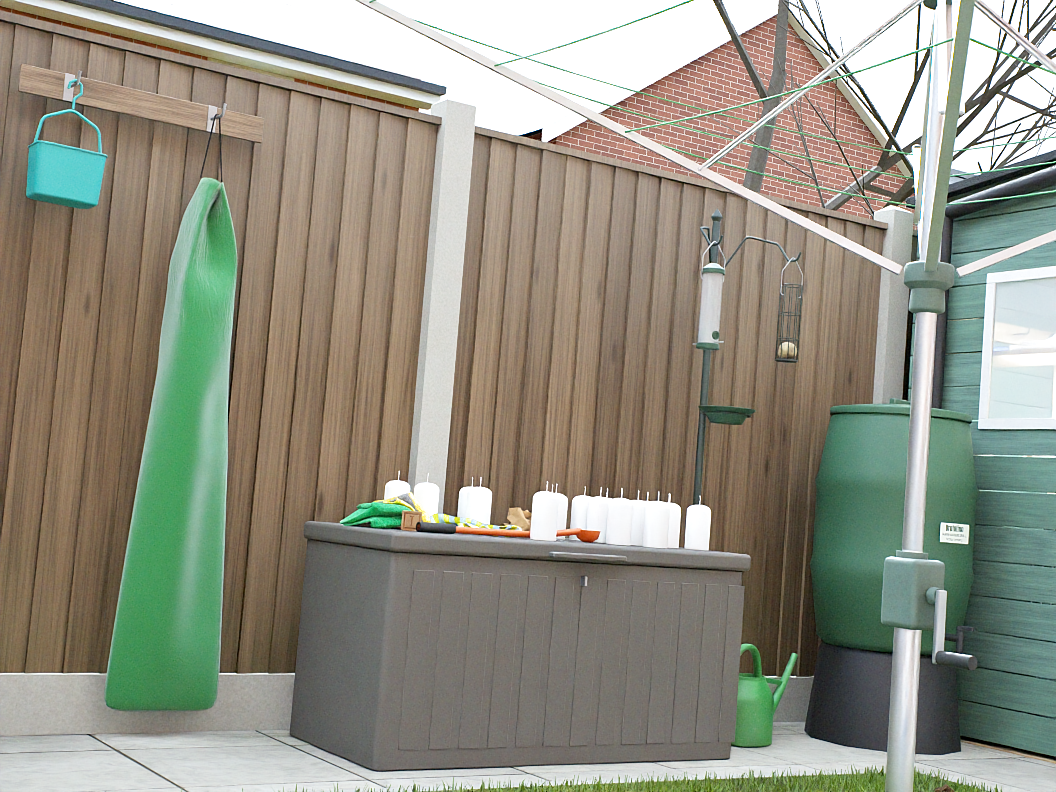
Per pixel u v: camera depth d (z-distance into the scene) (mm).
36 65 3804
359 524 3916
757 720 4488
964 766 4470
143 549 3797
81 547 3833
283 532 4135
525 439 4577
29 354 3773
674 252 4921
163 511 3801
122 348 3909
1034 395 5711
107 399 3881
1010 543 4914
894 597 2773
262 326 4124
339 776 3518
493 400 4530
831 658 4793
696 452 4700
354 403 4267
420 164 4402
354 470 4260
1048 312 5764
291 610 4151
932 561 2768
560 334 4659
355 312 4279
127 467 3903
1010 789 4124
